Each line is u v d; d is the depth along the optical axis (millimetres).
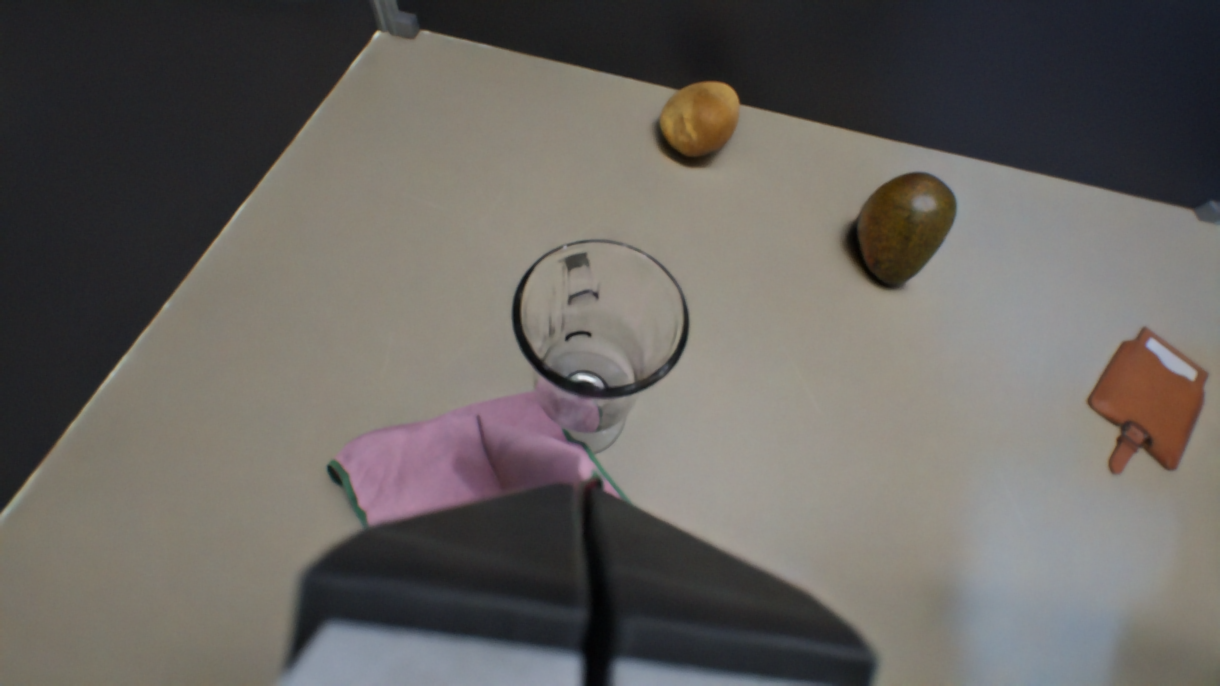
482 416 269
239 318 309
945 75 445
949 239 448
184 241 310
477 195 391
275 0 343
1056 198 506
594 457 294
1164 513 336
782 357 355
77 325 256
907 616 278
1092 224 492
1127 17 382
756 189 444
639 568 51
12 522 239
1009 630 282
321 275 333
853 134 511
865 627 271
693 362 342
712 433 317
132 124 263
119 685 215
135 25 254
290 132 385
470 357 319
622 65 489
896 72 450
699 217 415
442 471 277
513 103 455
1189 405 380
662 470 300
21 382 236
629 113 473
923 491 318
